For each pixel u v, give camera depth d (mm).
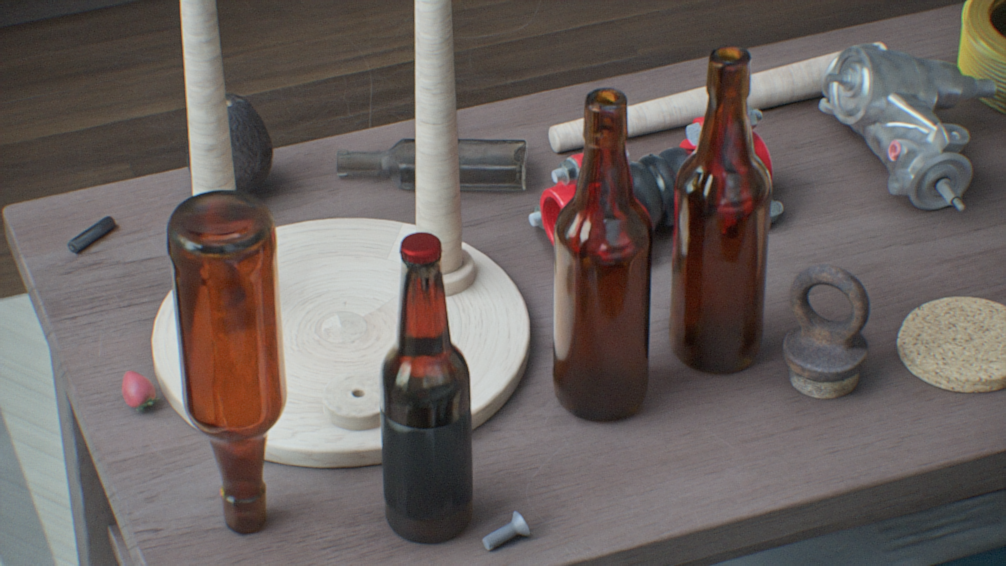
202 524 1910
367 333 2048
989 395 2014
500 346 2035
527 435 1982
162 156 3032
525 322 2057
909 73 2211
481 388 1996
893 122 2205
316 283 2097
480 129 2292
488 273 2106
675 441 1976
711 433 1983
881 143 2211
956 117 2302
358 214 2198
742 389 2022
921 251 2154
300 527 1907
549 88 3134
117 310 2102
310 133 3065
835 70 2242
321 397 1990
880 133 2213
